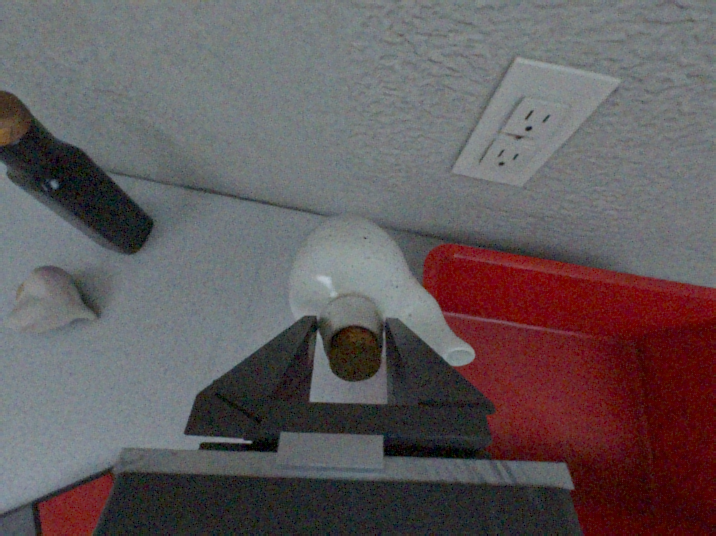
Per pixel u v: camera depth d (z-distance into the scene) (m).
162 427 0.341
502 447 0.358
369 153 0.320
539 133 0.255
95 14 0.238
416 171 0.332
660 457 0.356
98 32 0.251
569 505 0.070
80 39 0.259
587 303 0.331
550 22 0.194
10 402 0.337
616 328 0.381
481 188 0.338
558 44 0.204
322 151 0.329
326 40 0.226
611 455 0.365
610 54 0.204
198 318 0.378
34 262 0.383
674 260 0.397
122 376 0.353
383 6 0.201
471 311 0.394
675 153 0.260
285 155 0.344
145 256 0.396
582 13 0.187
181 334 0.371
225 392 0.086
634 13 0.183
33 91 0.322
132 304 0.377
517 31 0.201
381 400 0.367
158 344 0.366
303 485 0.072
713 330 0.330
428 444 0.078
